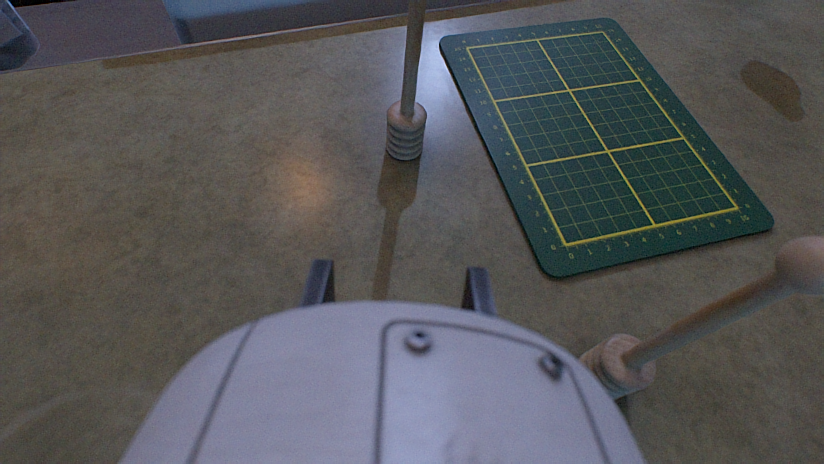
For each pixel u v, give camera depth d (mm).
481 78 267
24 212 203
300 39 280
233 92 252
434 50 282
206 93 250
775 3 336
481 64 274
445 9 307
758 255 215
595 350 167
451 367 51
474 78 266
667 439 169
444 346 54
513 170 230
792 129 264
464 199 222
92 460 154
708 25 315
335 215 213
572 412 52
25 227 199
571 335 188
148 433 53
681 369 183
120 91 247
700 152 245
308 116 246
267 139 235
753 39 310
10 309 180
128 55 263
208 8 297
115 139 229
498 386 51
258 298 189
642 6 323
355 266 199
